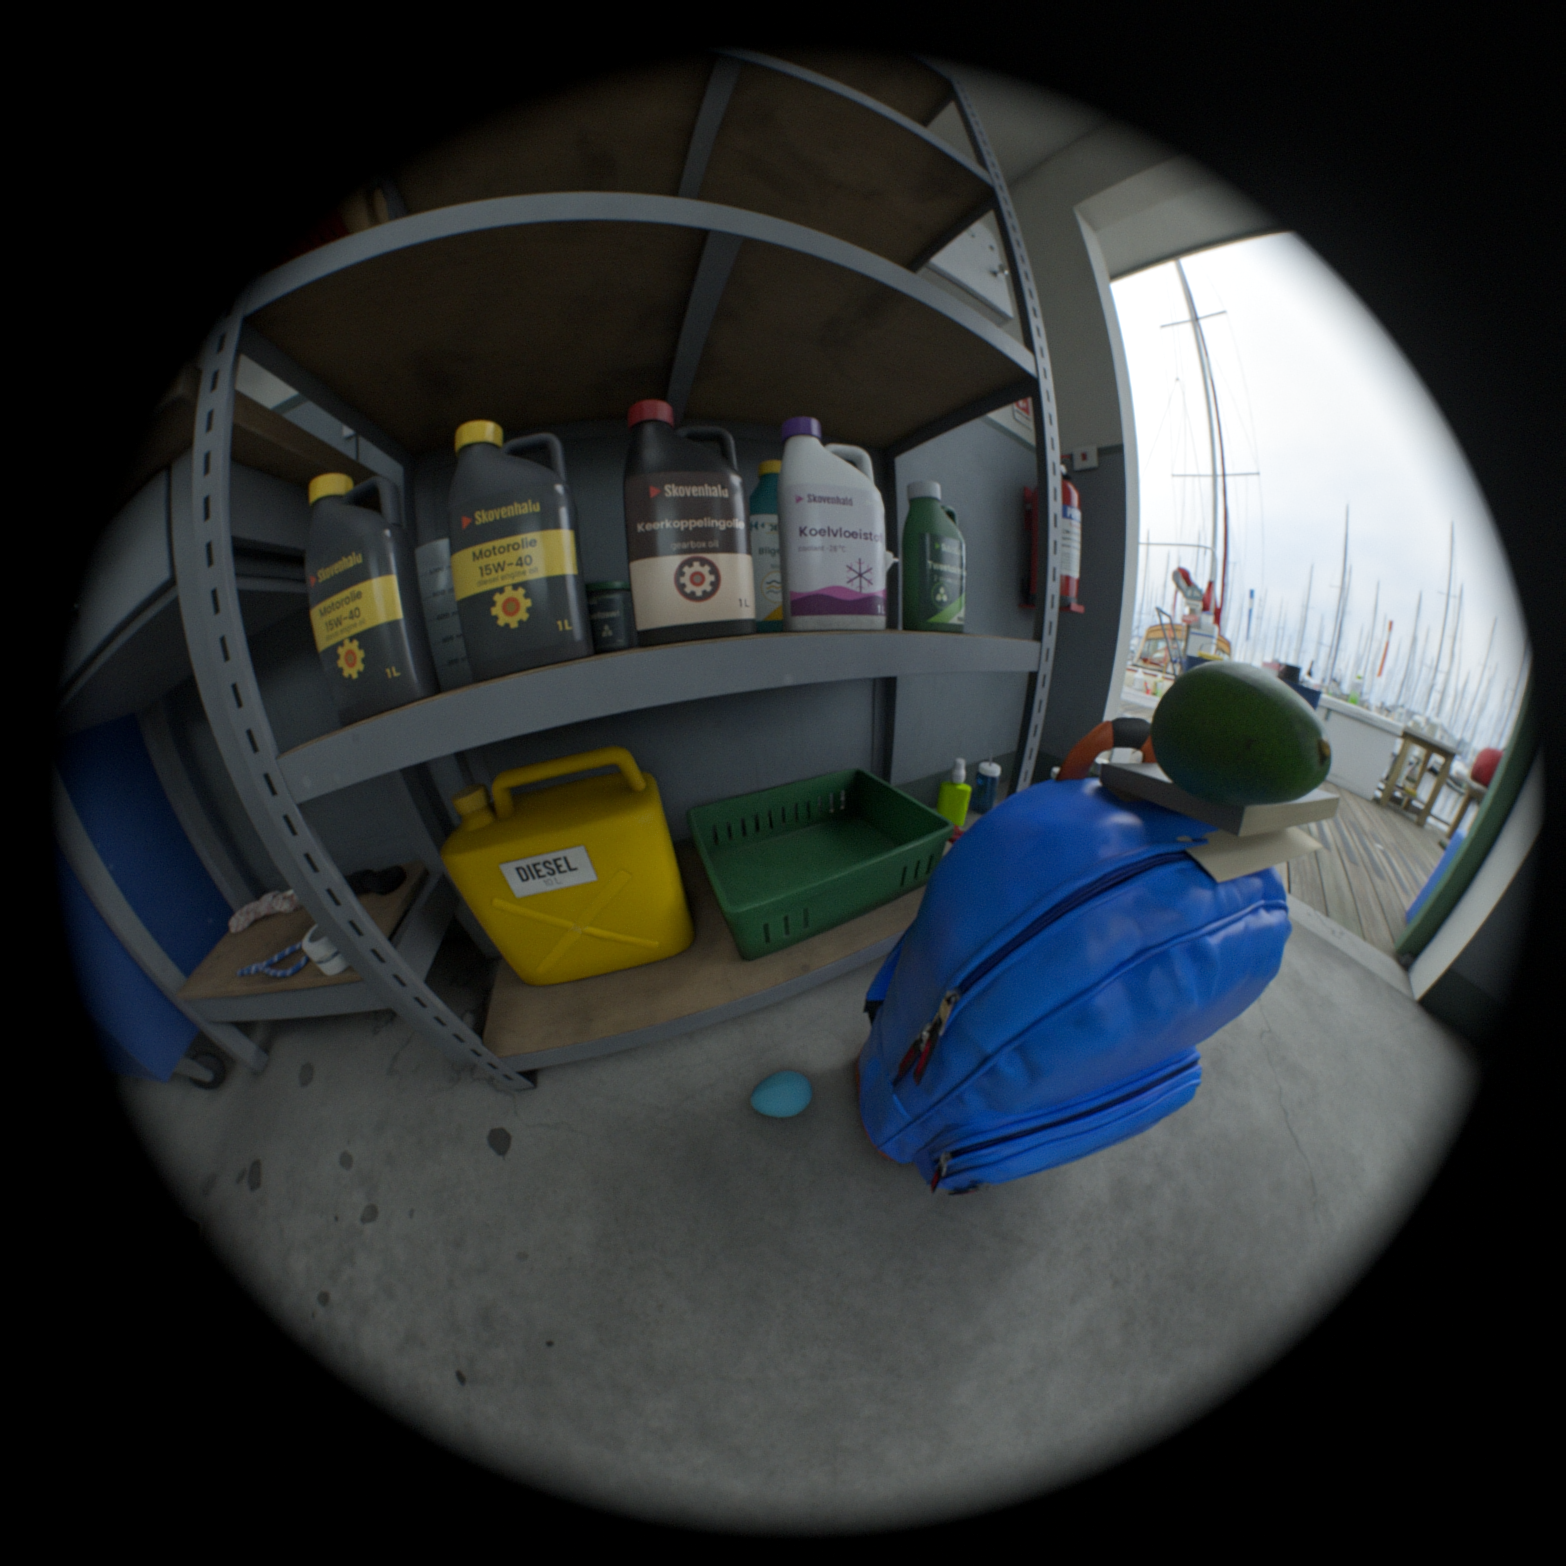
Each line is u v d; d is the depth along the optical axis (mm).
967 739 990
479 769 491
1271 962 84
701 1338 100
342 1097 187
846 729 793
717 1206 236
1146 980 98
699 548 244
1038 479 322
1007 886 161
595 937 404
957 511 673
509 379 192
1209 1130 168
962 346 220
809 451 247
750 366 287
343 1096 189
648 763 636
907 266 240
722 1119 336
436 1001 257
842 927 522
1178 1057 145
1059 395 556
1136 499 589
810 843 726
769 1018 477
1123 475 541
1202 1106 200
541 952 379
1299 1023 195
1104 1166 200
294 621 218
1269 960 85
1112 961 108
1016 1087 127
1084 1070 109
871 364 283
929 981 195
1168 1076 141
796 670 274
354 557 117
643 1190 242
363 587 130
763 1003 438
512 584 194
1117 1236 122
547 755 545
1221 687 81
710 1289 149
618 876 384
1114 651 784
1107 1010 101
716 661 245
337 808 361
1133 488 566
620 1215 210
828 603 311
